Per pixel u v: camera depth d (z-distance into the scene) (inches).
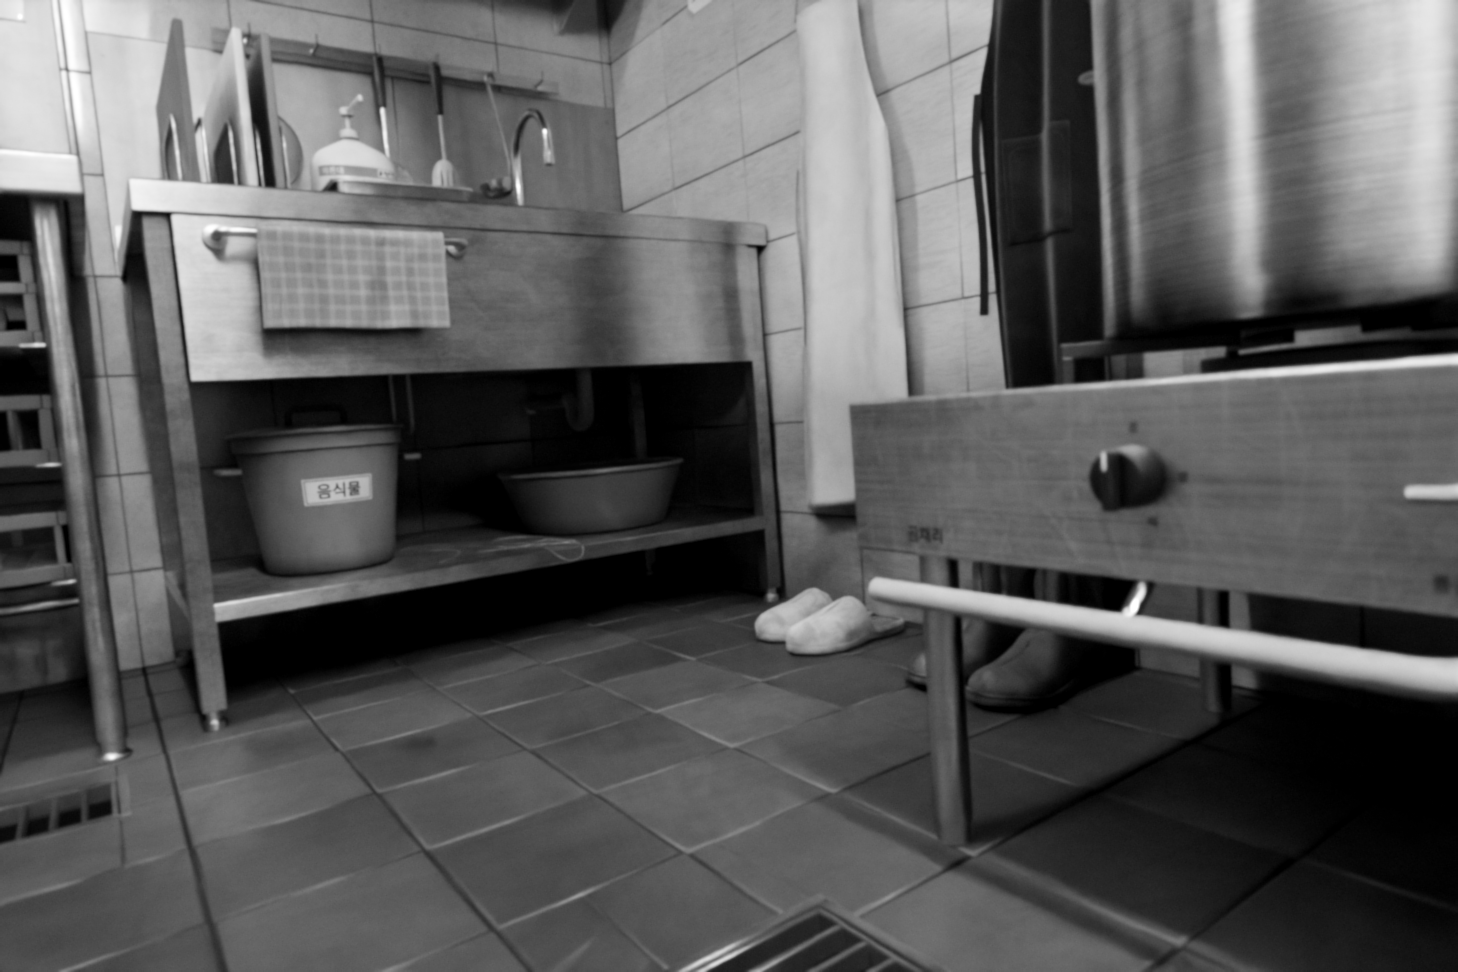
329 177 74.70
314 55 80.14
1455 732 42.23
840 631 63.64
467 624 82.37
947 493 30.60
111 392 73.20
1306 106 25.55
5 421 65.60
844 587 76.35
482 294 65.15
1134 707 48.64
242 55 59.00
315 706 60.25
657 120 92.12
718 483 90.06
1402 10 24.39
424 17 86.96
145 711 62.09
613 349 71.33
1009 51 55.31
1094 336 54.16
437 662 69.33
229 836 41.12
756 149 79.72
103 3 72.41
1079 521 26.60
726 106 82.59
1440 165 24.50
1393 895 29.66
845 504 72.85
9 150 47.61
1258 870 31.80
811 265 71.46
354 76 83.41
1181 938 28.27
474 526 90.73
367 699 60.93
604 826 39.12
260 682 67.40
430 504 88.15
